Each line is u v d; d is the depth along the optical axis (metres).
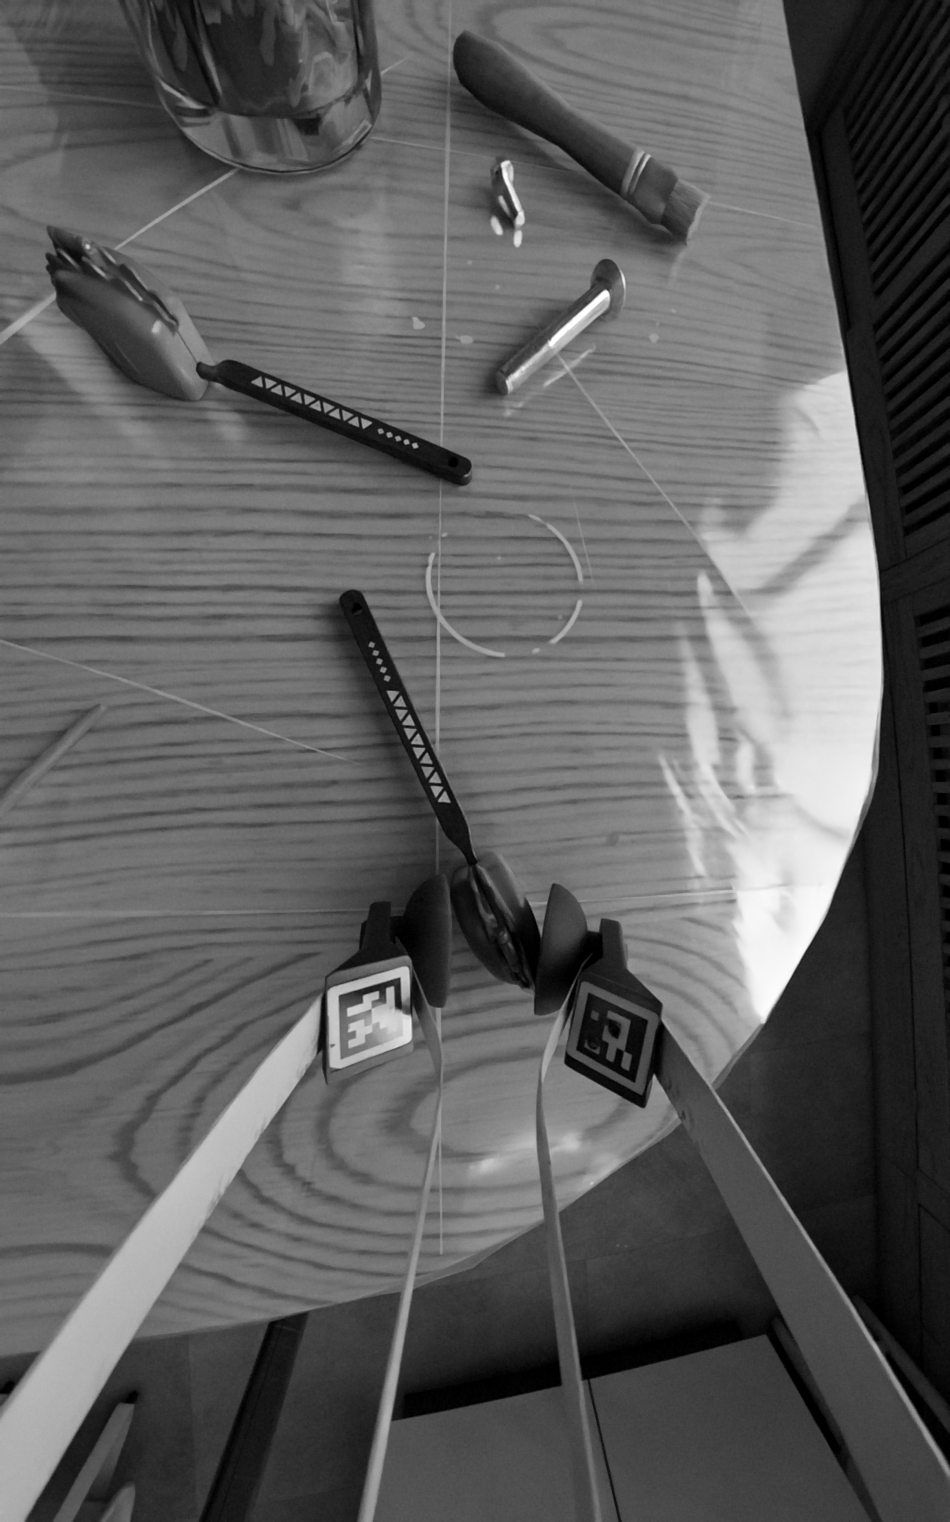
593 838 0.151
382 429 0.143
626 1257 0.867
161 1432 0.722
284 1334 0.357
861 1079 0.971
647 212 0.168
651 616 0.160
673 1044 0.074
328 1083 0.074
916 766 0.880
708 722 0.160
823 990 0.973
